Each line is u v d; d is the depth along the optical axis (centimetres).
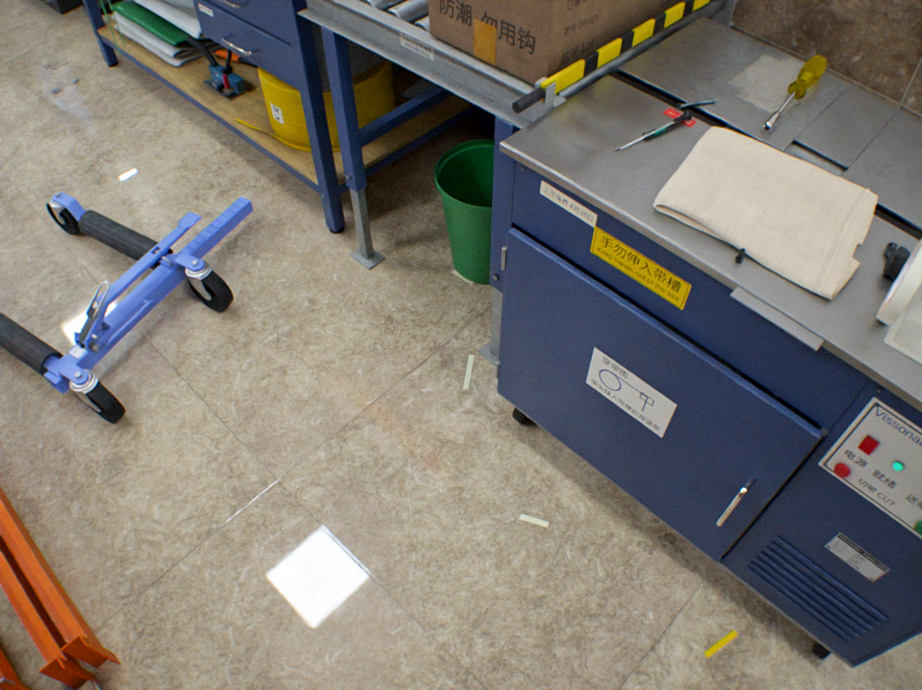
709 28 119.4
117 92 240.5
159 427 156.1
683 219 87.4
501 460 151.6
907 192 92.8
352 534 141.3
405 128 195.8
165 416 157.9
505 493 146.9
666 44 115.3
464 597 133.6
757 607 131.4
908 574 90.2
